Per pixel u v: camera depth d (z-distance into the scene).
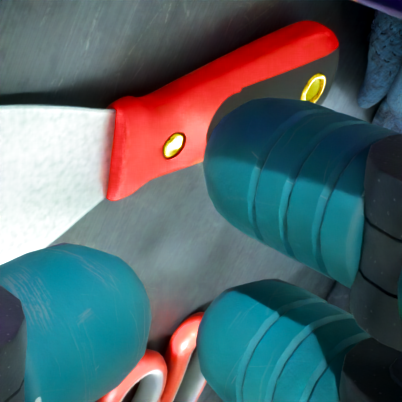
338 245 0.136
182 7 0.277
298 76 0.314
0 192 0.248
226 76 0.291
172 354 0.393
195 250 0.371
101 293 0.169
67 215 0.275
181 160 0.292
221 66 0.293
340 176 0.136
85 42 0.251
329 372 0.152
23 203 0.257
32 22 0.232
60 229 0.276
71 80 0.255
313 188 0.138
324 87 0.331
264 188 0.145
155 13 0.269
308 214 0.139
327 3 0.347
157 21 0.271
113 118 0.266
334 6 0.352
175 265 0.365
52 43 0.242
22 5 0.226
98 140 0.267
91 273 0.171
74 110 0.252
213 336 0.168
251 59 0.299
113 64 0.266
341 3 0.355
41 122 0.245
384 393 0.142
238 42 0.312
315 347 0.156
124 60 0.269
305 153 0.142
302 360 0.155
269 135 0.147
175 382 0.399
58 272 0.168
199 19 0.287
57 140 0.253
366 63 0.403
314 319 0.161
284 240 0.147
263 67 0.300
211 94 0.287
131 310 0.173
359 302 0.137
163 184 0.324
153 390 0.390
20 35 0.231
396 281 0.129
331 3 0.349
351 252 0.135
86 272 0.170
